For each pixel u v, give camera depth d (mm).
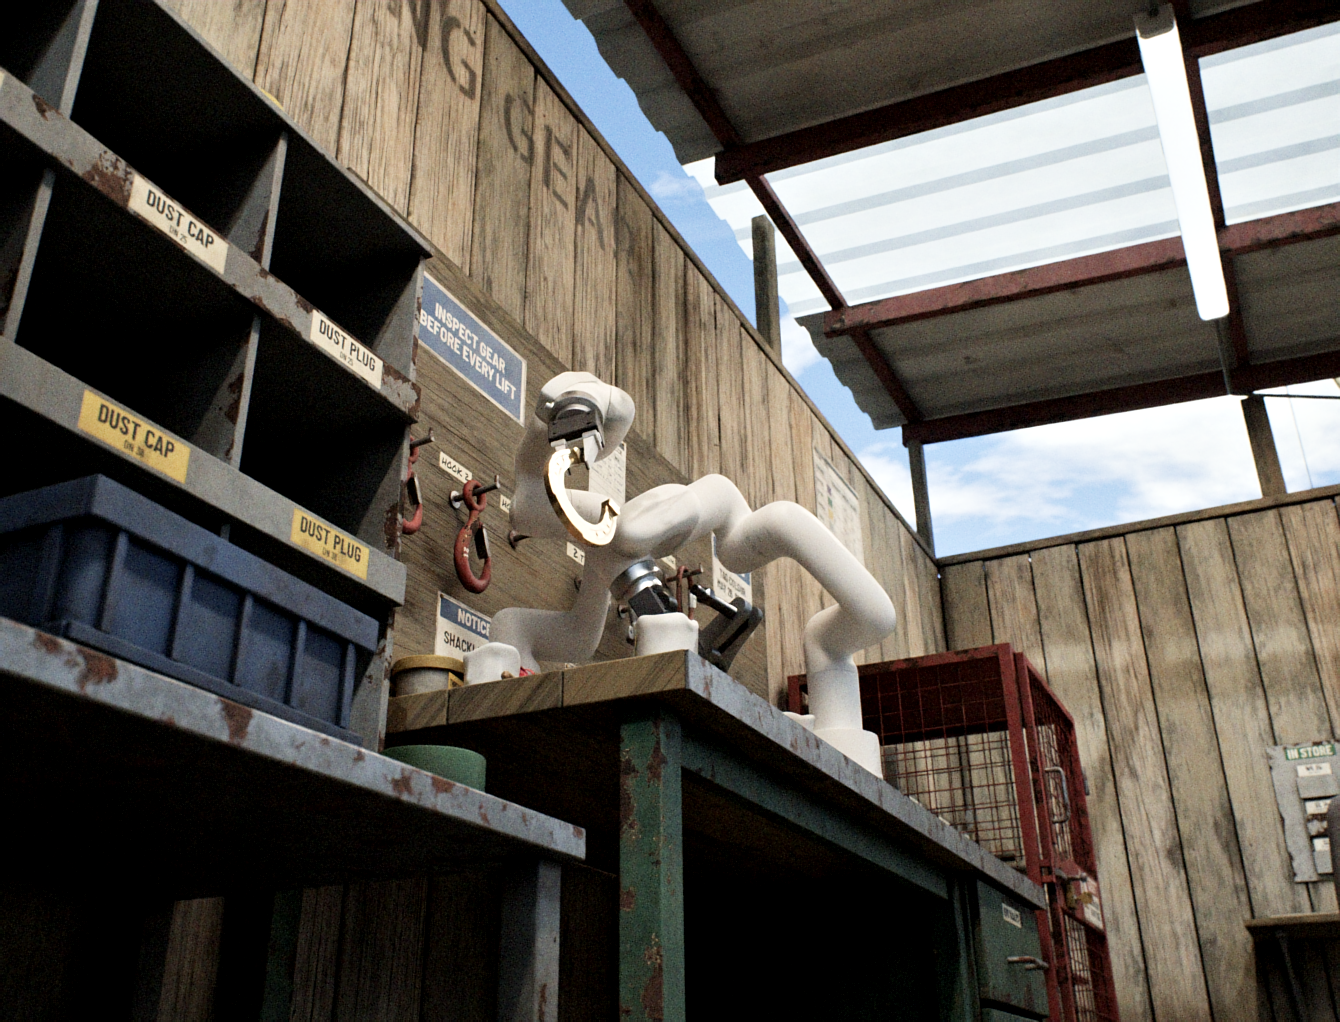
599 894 2340
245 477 1246
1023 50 3793
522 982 1136
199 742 827
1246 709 4660
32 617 792
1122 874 4627
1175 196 3944
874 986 2344
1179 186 3888
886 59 3825
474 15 2620
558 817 1913
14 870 1238
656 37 3722
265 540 1271
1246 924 4007
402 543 1960
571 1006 2179
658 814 1329
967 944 2301
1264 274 4764
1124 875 4623
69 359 1405
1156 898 4547
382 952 1778
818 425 4244
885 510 4812
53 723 786
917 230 4629
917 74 3919
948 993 2236
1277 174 4207
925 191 4393
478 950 1977
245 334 1318
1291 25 3427
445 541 2066
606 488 2633
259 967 1477
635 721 1384
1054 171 4249
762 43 3836
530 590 2275
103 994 1370
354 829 1073
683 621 1476
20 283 1069
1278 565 4807
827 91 4006
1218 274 4298
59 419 1060
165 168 1494
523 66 2778
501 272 2496
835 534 4148
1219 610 4837
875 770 1934
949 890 2304
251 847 1140
